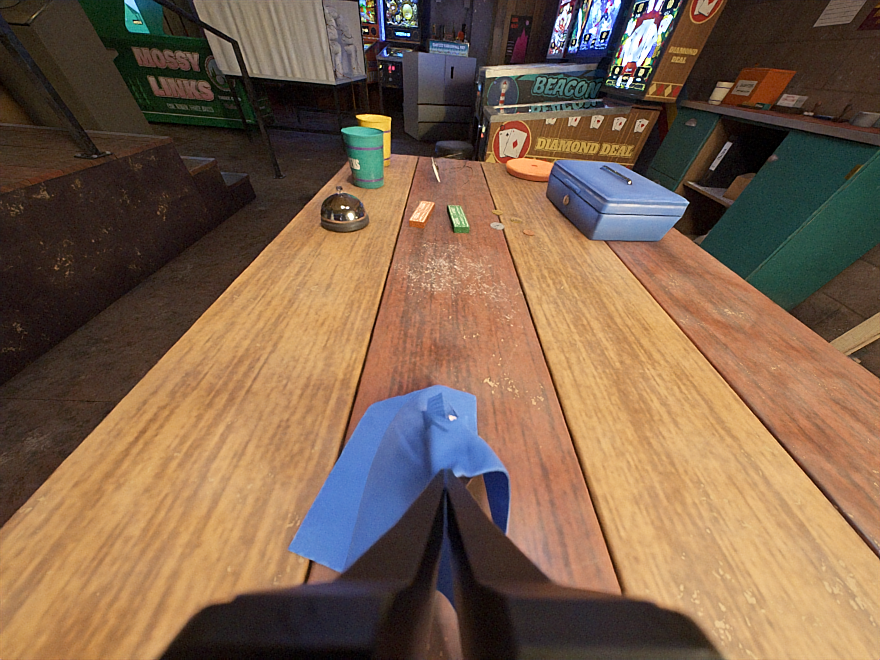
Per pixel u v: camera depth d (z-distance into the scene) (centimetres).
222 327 30.0
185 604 15.3
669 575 17.7
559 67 258.5
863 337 127.0
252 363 26.9
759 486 22.1
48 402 98.9
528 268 43.3
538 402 26.1
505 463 21.9
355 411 24.1
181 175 169.1
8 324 103.0
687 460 23.2
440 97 410.6
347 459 21.2
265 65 305.5
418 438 14.1
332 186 62.6
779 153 138.5
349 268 39.8
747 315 38.6
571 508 20.0
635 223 49.9
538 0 465.2
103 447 20.6
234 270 162.7
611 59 234.4
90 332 122.5
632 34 209.7
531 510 19.7
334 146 381.7
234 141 362.9
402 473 15.1
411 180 69.9
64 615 14.7
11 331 103.8
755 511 20.7
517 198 65.8
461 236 49.5
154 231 154.6
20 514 17.5
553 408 25.8
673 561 18.2
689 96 243.4
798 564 18.6
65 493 18.5
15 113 210.0
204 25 182.3
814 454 24.4
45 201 111.1
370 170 60.2
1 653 13.7
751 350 33.5
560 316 35.5
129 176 140.8
